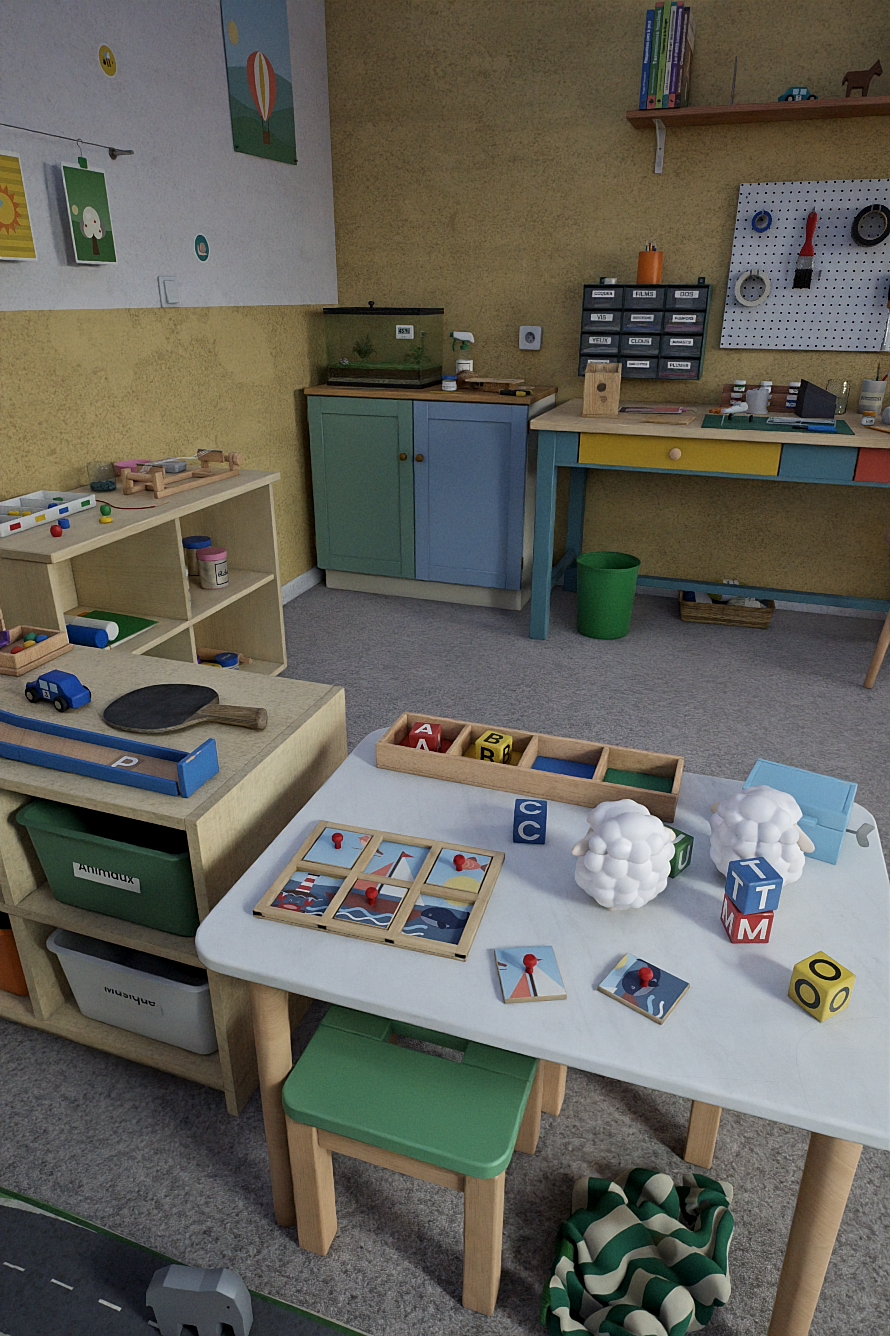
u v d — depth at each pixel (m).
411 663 2.760
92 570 2.171
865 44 2.541
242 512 2.447
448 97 2.963
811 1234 0.813
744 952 0.876
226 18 2.488
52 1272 1.037
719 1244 1.023
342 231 3.260
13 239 1.845
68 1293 1.015
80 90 2.029
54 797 1.100
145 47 2.207
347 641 2.932
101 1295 1.013
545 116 2.888
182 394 2.543
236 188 2.652
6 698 1.338
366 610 3.219
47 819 1.217
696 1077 0.736
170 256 2.409
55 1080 1.296
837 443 2.388
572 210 2.971
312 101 2.993
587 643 2.925
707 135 2.757
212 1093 1.276
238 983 1.185
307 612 3.196
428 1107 0.948
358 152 3.130
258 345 2.887
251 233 2.760
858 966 0.859
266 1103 1.004
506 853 1.029
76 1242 1.070
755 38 2.621
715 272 2.900
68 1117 1.238
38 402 2.040
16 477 2.009
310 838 1.039
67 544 1.691
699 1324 0.974
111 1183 1.147
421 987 0.830
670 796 1.075
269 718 1.279
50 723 1.207
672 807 1.079
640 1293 0.971
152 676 1.417
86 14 2.014
